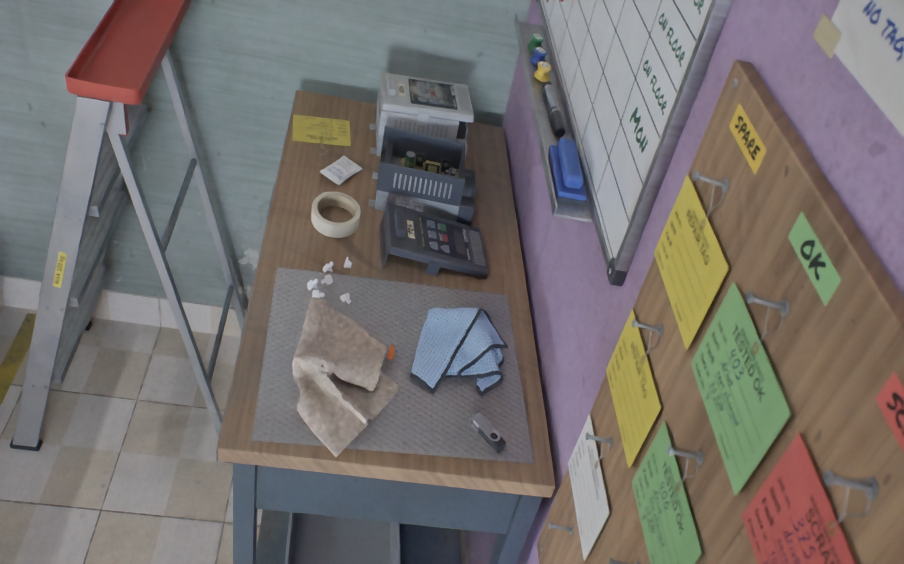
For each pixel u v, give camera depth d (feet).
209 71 5.794
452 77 5.876
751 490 1.959
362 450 3.553
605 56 3.562
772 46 2.197
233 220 6.613
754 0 2.327
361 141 5.339
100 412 6.513
